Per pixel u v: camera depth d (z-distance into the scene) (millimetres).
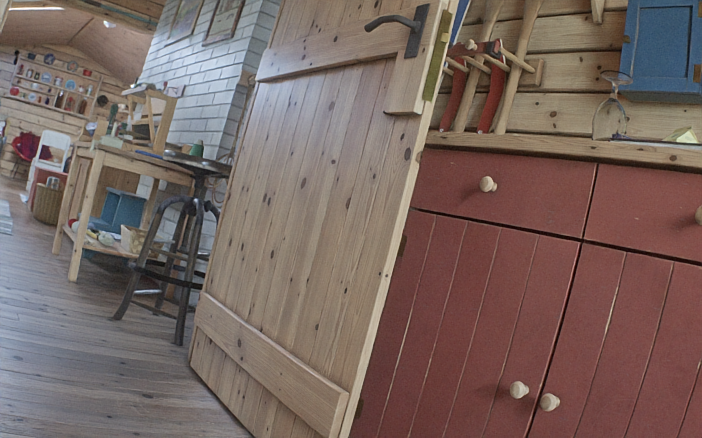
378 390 1412
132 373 1687
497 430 1121
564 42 1800
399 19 1198
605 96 1645
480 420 1160
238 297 1718
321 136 1515
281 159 1679
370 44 1377
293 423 1329
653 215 963
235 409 1588
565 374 1035
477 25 2132
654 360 902
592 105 1677
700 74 1308
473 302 1248
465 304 1264
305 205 1502
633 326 949
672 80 1377
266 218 1673
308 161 1542
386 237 1199
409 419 1312
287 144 1669
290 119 1691
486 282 1233
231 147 2997
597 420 958
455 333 1268
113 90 9465
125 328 2174
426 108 1192
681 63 1368
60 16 6554
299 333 1391
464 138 1342
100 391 1449
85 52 8917
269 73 1852
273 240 1606
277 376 1389
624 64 1504
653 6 1449
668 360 881
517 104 1912
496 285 1211
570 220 1102
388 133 1274
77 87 9060
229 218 1904
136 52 7558
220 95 3154
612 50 1665
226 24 3343
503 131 1840
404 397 1340
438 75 1197
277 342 1469
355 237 1288
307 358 1339
